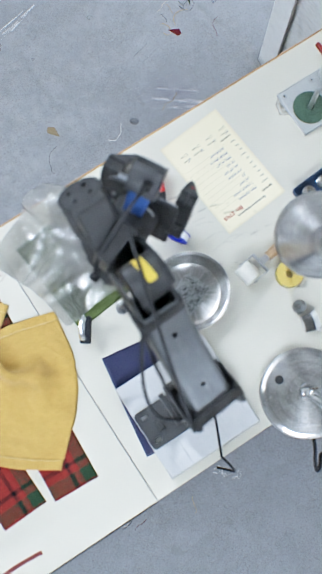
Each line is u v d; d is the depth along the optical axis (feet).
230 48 8.535
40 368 5.374
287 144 5.732
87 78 8.464
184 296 5.502
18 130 8.359
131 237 3.496
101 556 7.623
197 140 5.730
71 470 5.321
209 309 5.513
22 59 8.497
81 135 8.354
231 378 3.842
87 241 3.602
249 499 7.724
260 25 8.583
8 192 8.241
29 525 5.262
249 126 5.753
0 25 8.562
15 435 5.343
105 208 3.481
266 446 7.813
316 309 5.525
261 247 5.599
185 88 8.453
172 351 3.650
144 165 3.599
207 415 3.778
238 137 5.736
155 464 5.336
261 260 5.520
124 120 8.386
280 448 7.810
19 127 8.364
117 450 5.350
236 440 5.367
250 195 5.662
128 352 5.461
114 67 8.488
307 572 7.611
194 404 3.789
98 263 3.609
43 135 8.351
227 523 7.684
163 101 8.426
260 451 7.804
